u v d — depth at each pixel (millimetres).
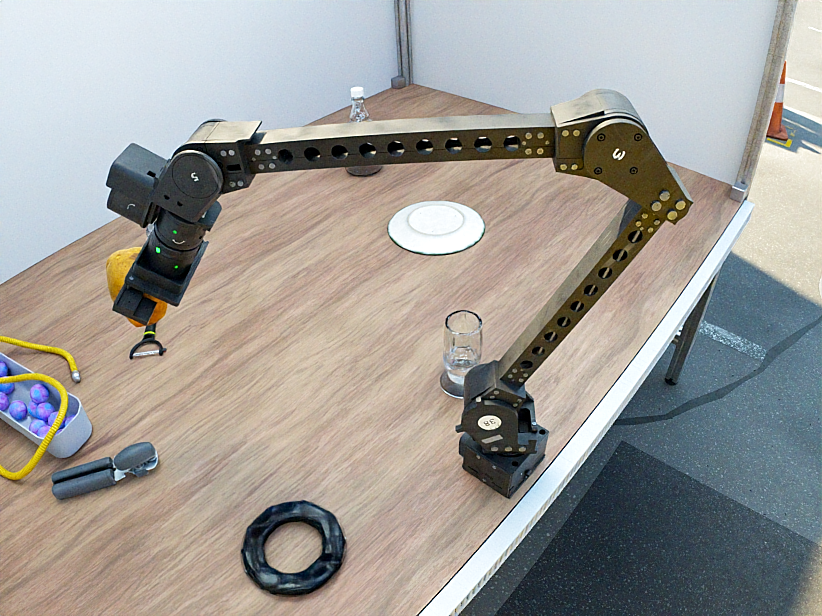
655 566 1451
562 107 524
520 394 737
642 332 1078
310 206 1474
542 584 1446
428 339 1094
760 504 1552
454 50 1902
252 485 868
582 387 986
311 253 1319
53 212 1344
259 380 1034
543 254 1277
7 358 1001
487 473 832
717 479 1637
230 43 1527
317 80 1820
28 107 1183
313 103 1850
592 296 641
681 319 1121
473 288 1200
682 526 1533
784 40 1155
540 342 693
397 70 2072
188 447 925
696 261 1236
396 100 1987
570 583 1441
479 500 835
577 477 1693
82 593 723
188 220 582
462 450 854
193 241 630
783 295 2255
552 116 527
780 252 2482
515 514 816
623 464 1713
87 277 1298
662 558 1466
